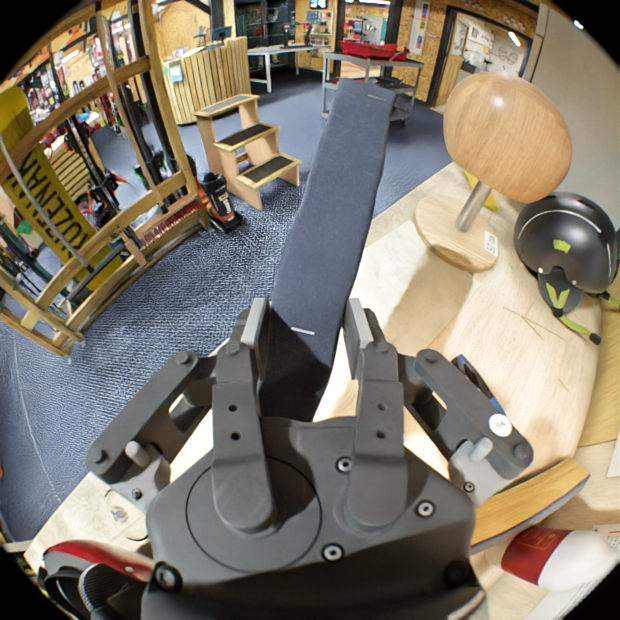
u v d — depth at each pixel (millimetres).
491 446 55
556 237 283
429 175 1968
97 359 1171
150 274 1430
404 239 406
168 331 1277
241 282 1413
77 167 1502
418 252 395
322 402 295
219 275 1430
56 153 1136
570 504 166
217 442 54
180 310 1334
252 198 1608
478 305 358
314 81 3316
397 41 2223
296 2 2172
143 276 1429
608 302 358
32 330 823
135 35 469
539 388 297
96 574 59
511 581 130
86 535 162
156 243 1338
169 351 1228
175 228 1384
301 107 2588
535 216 321
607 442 173
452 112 224
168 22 1981
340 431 65
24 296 684
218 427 58
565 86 190
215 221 1615
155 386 73
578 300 289
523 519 158
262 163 1581
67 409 1008
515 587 110
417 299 357
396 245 399
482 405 68
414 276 374
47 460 803
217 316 1325
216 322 1310
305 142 2117
